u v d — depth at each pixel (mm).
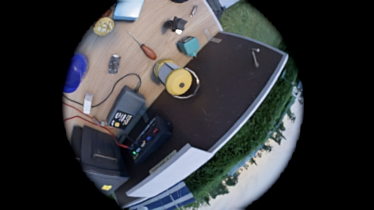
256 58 289
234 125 264
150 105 505
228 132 267
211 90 348
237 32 1385
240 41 349
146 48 334
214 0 424
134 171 405
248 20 1303
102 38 250
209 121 312
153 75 432
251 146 2007
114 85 363
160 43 367
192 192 2236
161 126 358
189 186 2409
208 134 298
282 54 231
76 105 307
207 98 345
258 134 1972
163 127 362
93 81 311
